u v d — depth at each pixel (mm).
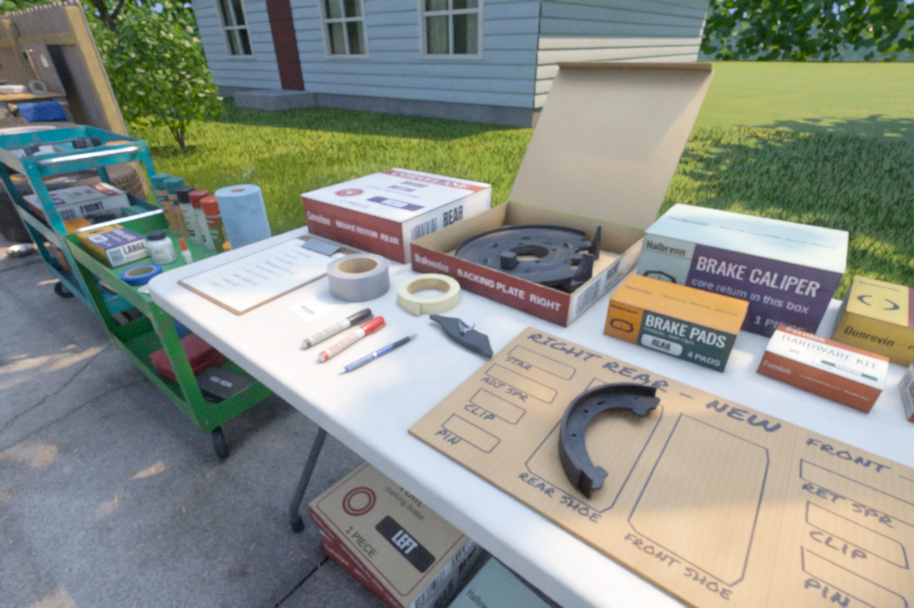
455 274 856
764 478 471
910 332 617
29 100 3976
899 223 3150
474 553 1126
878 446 514
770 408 569
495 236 1054
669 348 663
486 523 440
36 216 2162
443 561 986
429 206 992
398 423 556
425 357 673
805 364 582
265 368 659
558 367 637
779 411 565
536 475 478
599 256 958
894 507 439
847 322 659
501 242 1011
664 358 663
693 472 478
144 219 1718
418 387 614
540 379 615
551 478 474
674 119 943
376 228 967
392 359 670
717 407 563
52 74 4059
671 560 397
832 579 381
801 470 479
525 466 488
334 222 1050
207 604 1069
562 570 398
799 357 592
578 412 535
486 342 678
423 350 689
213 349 1614
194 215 1593
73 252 1524
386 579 955
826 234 730
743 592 373
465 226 1030
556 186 1064
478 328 740
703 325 617
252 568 1142
